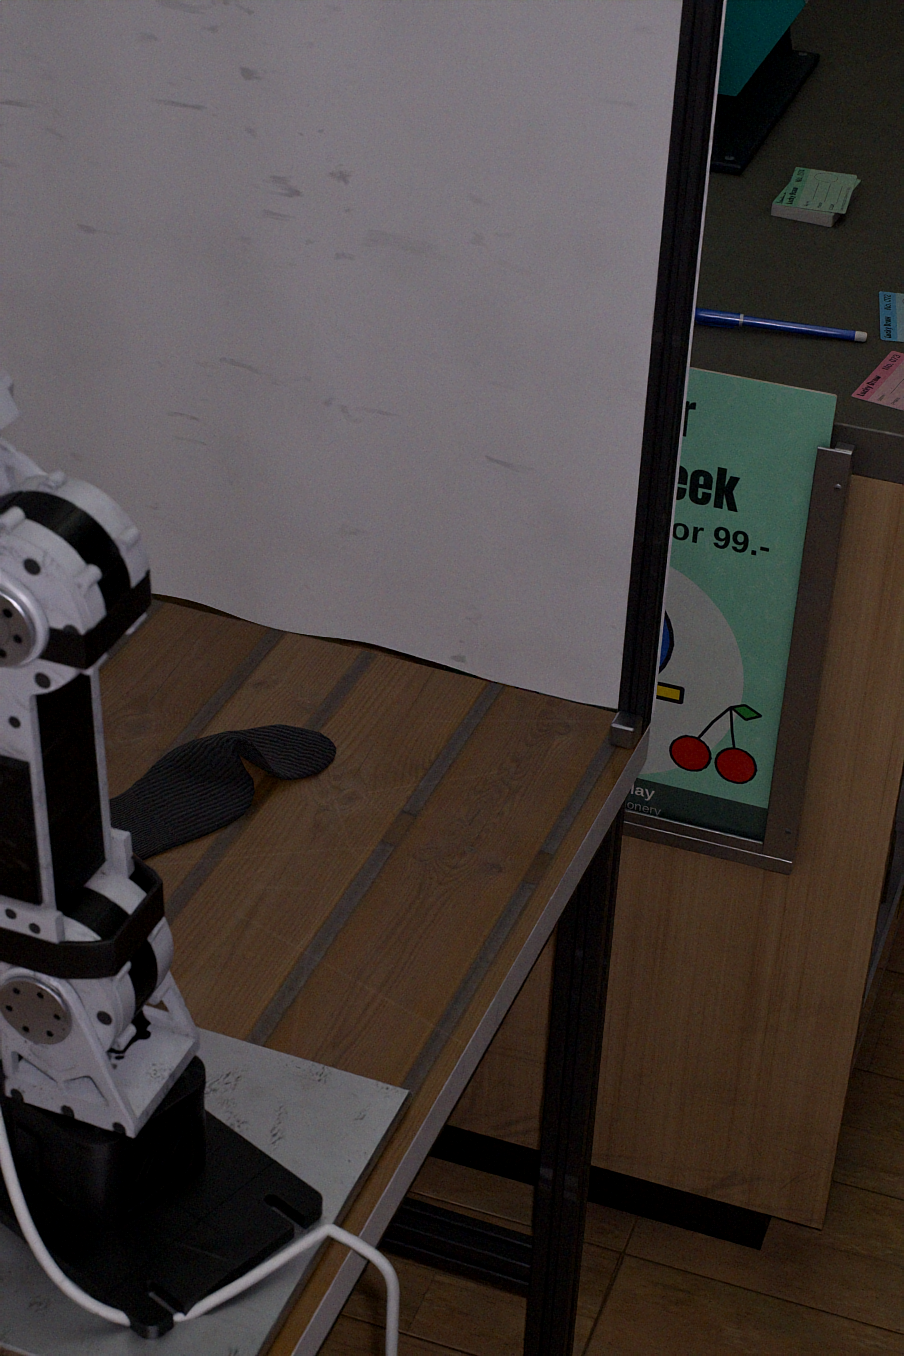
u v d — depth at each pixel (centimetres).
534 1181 237.4
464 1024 145.8
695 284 154.7
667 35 146.7
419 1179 238.0
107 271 170.7
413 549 173.9
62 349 176.2
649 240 154.2
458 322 162.7
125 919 123.4
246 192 163.0
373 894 155.7
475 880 157.2
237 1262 126.9
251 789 163.4
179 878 156.3
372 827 161.5
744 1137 219.4
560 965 182.0
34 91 165.8
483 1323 223.2
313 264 164.1
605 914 178.6
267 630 181.0
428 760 168.0
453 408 166.3
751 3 214.4
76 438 179.8
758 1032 212.4
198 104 161.5
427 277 162.0
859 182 215.0
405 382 166.9
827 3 258.6
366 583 177.2
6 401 110.7
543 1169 193.9
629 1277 228.5
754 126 225.4
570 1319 205.1
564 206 154.9
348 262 163.5
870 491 181.3
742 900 205.4
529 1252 202.7
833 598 187.1
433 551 173.2
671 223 150.3
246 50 157.6
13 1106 128.3
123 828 159.8
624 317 157.5
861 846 198.4
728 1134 219.9
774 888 203.6
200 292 169.1
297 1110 137.8
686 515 186.8
